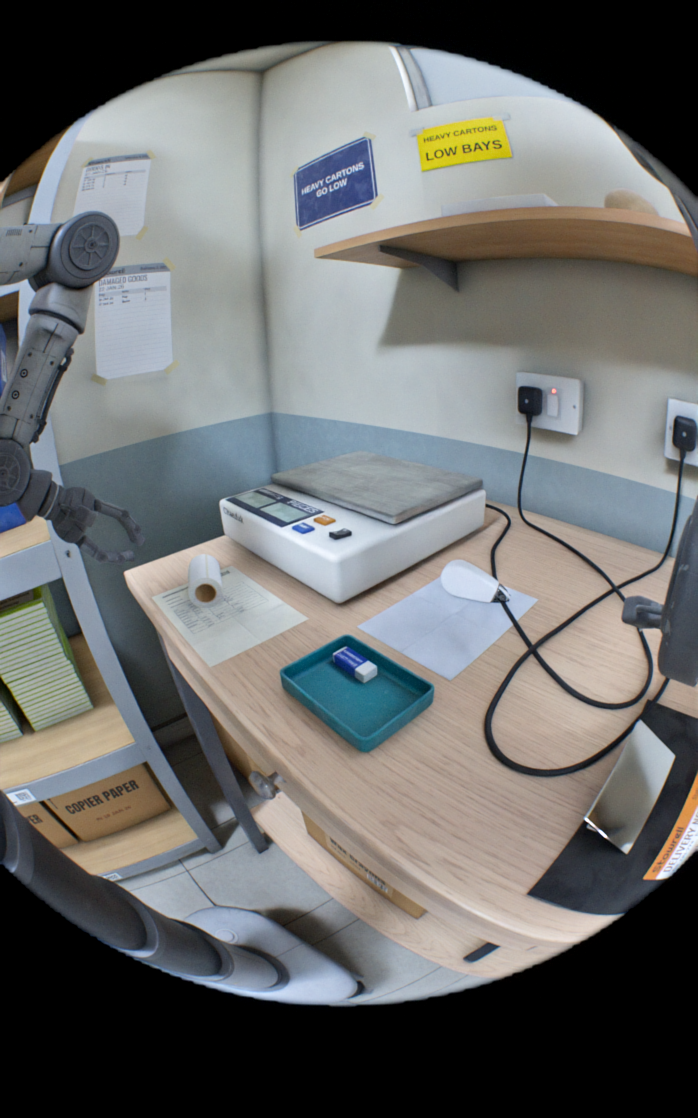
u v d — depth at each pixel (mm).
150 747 718
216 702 387
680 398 459
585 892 146
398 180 677
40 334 294
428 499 565
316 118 730
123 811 834
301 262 975
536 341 621
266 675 400
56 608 968
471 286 672
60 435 883
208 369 1104
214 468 1202
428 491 593
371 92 579
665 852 137
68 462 915
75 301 308
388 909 615
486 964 384
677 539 522
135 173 735
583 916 123
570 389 571
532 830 217
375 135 650
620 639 391
